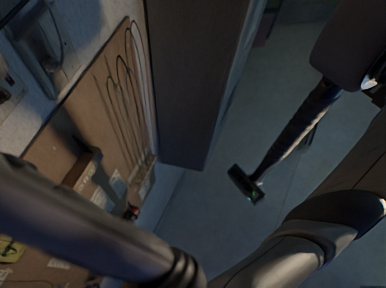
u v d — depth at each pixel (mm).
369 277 1322
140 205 1019
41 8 273
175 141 837
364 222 135
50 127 351
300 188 1667
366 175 148
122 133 543
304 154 1769
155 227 1687
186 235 1796
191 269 57
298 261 120
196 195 1920
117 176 657
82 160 441
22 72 284
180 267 55
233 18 404
